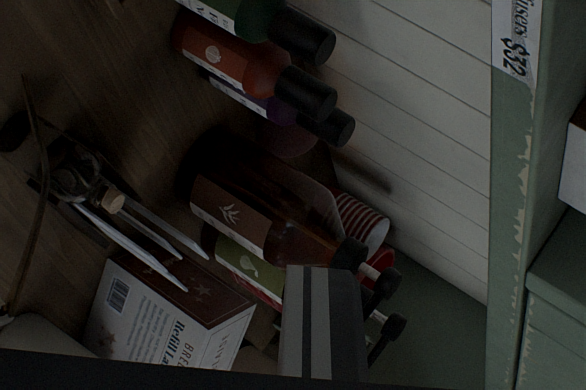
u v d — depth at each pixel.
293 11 0.815
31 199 0.856
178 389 0.136
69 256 0.950
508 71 0.366
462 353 1.435
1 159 0.796
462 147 1.063
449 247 1.346
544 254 0.524
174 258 1.048
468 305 1.458
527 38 0.340
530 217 0.464
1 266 0.867
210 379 0.138
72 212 0.849
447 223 1.276
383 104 1.101
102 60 0.841
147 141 0.962
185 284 1.016
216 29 0.885
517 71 0.362
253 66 0.870
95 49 0.825
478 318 1.450
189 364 0.985
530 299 0.551
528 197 0.446
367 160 1.273
